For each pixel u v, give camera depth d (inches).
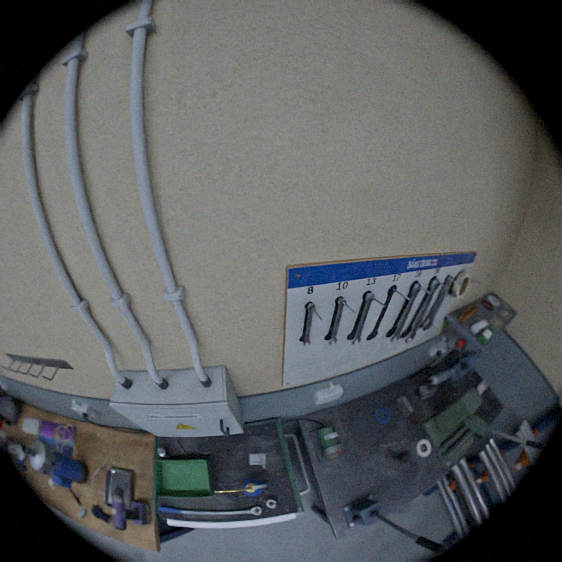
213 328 15.59
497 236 18.69
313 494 37.00
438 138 9.45
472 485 15.63
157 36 3.38
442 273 18.14
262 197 10.65
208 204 10.19
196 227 10.78
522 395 17.09
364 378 30.42
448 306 23.68
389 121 8.71
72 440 19.68
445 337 33.55
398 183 11.50
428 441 24.33
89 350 14.12
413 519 20.44
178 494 17.19
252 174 9.77
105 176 7.45
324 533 24.71
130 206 8.94
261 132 8.48
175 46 4.23
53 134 4.34
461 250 17.62
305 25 4.42
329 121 8.56
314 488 35.17
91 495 11.55
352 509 16.30
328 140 9.26
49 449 10.13
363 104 7.98
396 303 18.65
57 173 5.91
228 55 5.38
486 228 16.75
